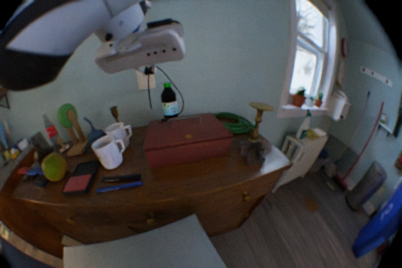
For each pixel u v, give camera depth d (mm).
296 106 739
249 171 306
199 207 328
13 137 292
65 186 233
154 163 321
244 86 598
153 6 295
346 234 395
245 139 439
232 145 409
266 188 383
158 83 503
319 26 469
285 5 311
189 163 344
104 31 100
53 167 225
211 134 328
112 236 403
